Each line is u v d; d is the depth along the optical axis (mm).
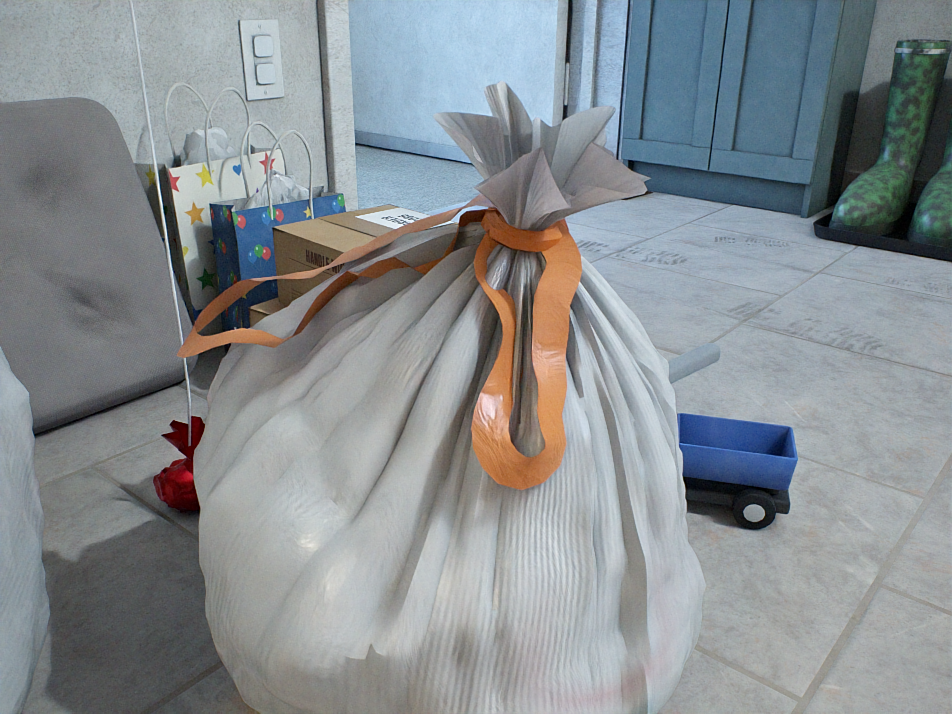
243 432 488
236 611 456
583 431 421
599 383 431
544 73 2148
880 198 1670
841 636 642
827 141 1819
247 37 1231
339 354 461
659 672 479
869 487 836
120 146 985
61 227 929
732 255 1586
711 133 1918
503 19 2184
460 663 426
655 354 479
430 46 2382
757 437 801
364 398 444
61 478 843
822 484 841
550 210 387
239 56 1235
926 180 1873
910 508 802
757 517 760
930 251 1567
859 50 1821
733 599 679
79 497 809
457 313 434
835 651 627
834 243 1670
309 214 1072
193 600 673
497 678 433
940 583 699
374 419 437
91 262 945
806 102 1763
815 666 611
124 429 936
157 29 1129
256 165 1142
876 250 1625
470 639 415
